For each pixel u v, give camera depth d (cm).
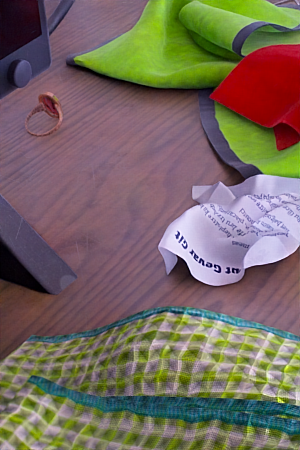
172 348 44.7
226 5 74.8
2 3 58.4
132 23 78.3
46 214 59.5
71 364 47.5
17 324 52.1
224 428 41.0
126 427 43.0
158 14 73.2
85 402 44.5
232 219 54.7
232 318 45.9
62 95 70.4
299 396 42.1
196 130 65.5
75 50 75.5
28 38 60.5
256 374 43.1
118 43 72.4
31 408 44.6
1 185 62.2
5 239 53.9
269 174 59.5
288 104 63.9
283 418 40.3
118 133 65.9
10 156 64.7
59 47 76.1
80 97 70.0
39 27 61.0
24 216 59.5
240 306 52.0
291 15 75.7
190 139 64.7
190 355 44.2
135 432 42.8
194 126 65.9
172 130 65.7
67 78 72.2
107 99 69.5
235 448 40.4
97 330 48.8
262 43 70.2
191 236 54.4
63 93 70.6
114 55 71.4
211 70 67.8
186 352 44.4
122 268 55.1
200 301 52.5
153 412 42.8
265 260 53.5
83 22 79.1
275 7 74.9
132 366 44.9
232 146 63.4
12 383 47.4
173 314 46.2
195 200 58.4
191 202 59.4
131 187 61.0
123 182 61.5
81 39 76.8
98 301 53.1
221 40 68.8
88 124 67.1
